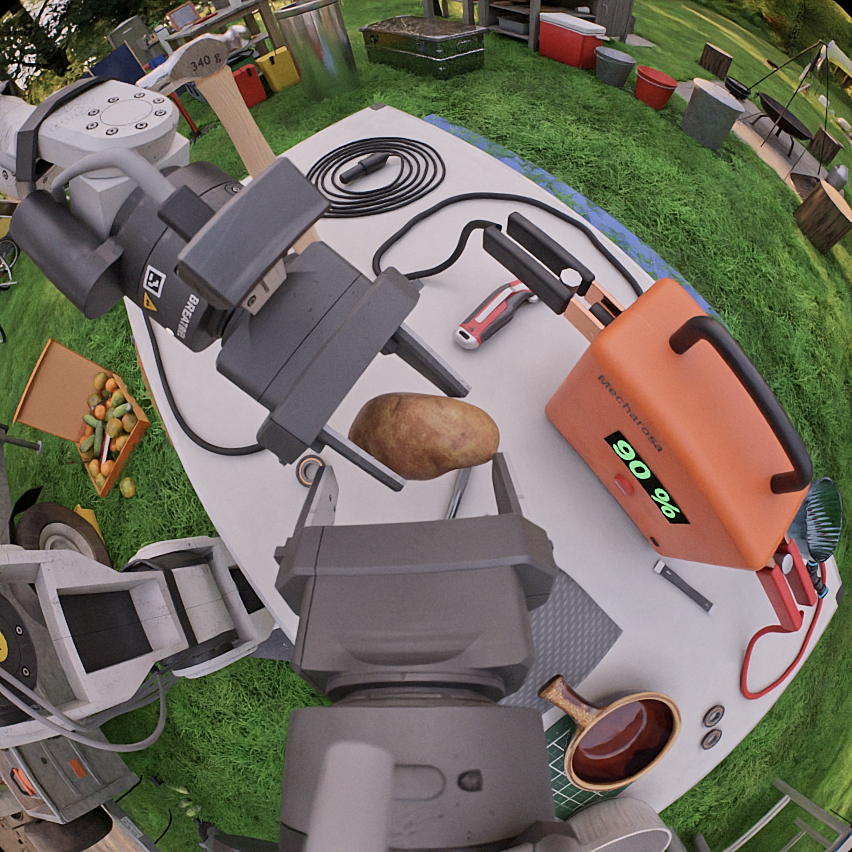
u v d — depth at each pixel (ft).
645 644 0.989
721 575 1.000
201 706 3.077
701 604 0.973
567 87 4.670
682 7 9.910
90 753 1.436
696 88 3.247
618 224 3.893
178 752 2.928
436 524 0.482
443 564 0.431
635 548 1.069
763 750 2.052
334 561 0.443
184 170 0.388
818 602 0.861
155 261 0.402
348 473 1.211
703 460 0.582
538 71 4.852
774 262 3.567
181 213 0.256
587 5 4.083
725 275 3.586
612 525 1.094
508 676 0.352
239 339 0.513
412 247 1.374
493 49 5.243
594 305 0.793
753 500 0.547
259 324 0.520
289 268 0.519
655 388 0.617
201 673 1.198
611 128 4.249
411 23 4.231
